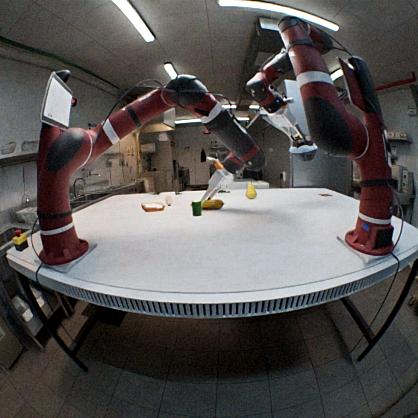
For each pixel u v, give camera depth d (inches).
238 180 80.12
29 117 44.28
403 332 18.54
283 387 25.16
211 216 35.36
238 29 54.47
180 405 22.15
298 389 22.81
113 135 24.15
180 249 22.62
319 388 20.18
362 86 12.95
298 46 12.72
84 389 17.58
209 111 22.55
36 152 47.85
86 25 27.13
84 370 24.46
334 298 13.46
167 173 190.91
